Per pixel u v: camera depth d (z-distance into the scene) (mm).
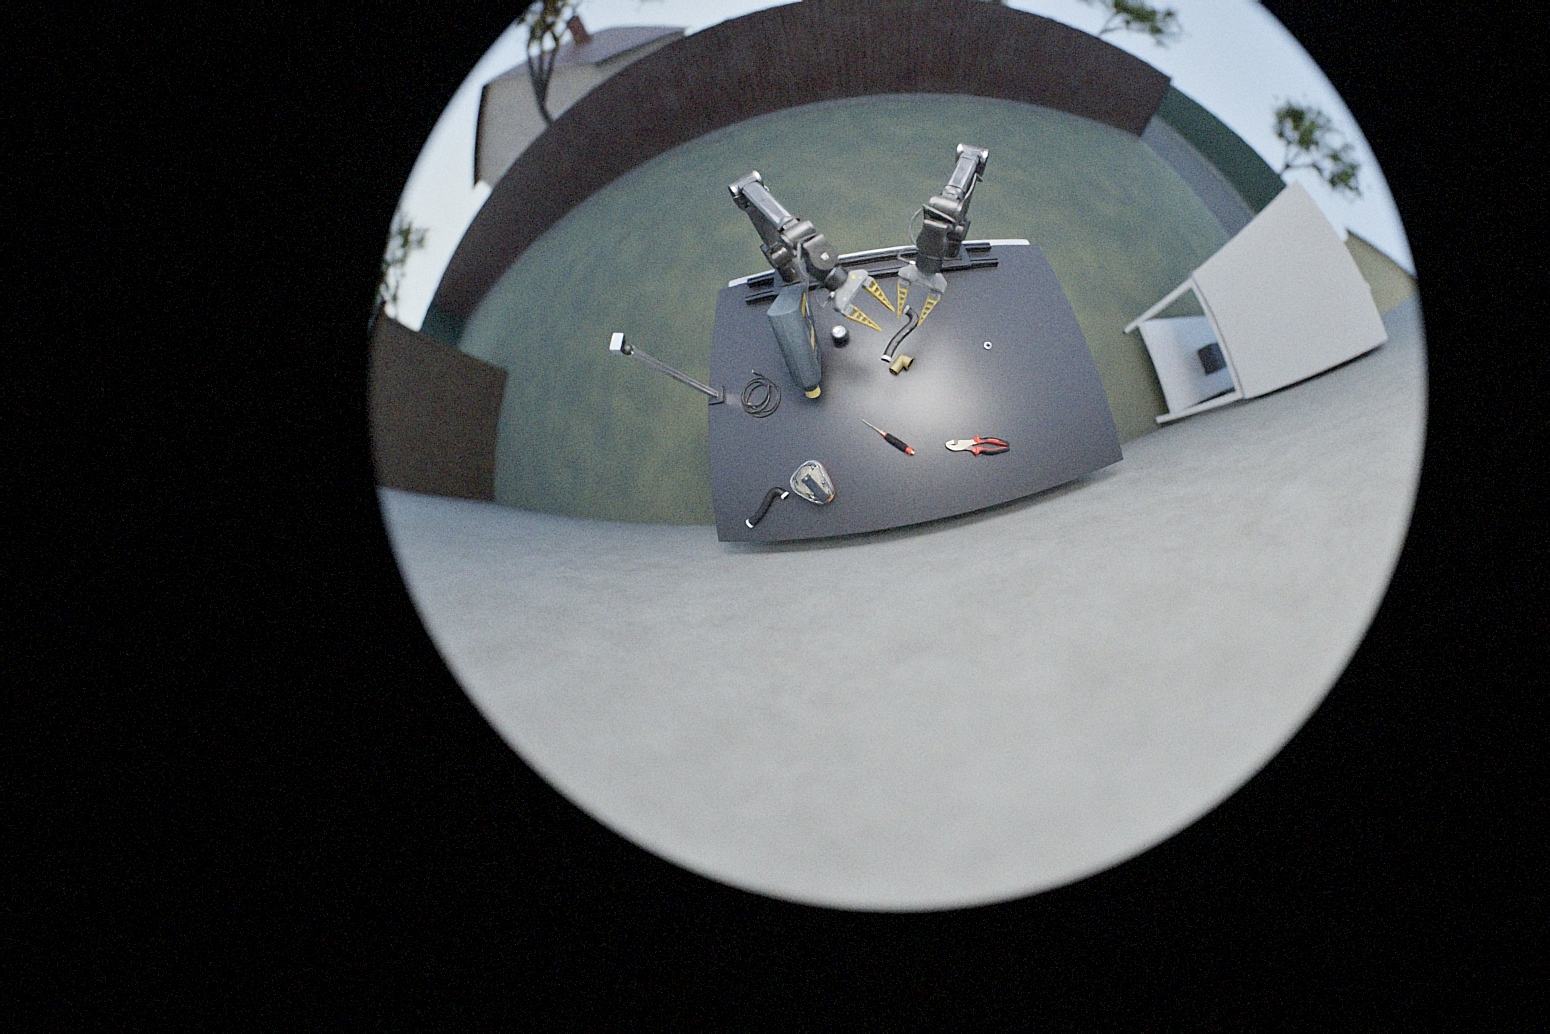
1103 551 349
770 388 860
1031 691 134
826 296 965
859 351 899
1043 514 697
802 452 800
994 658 196
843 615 349
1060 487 985
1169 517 343
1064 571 339
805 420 830
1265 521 151
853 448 806
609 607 255
